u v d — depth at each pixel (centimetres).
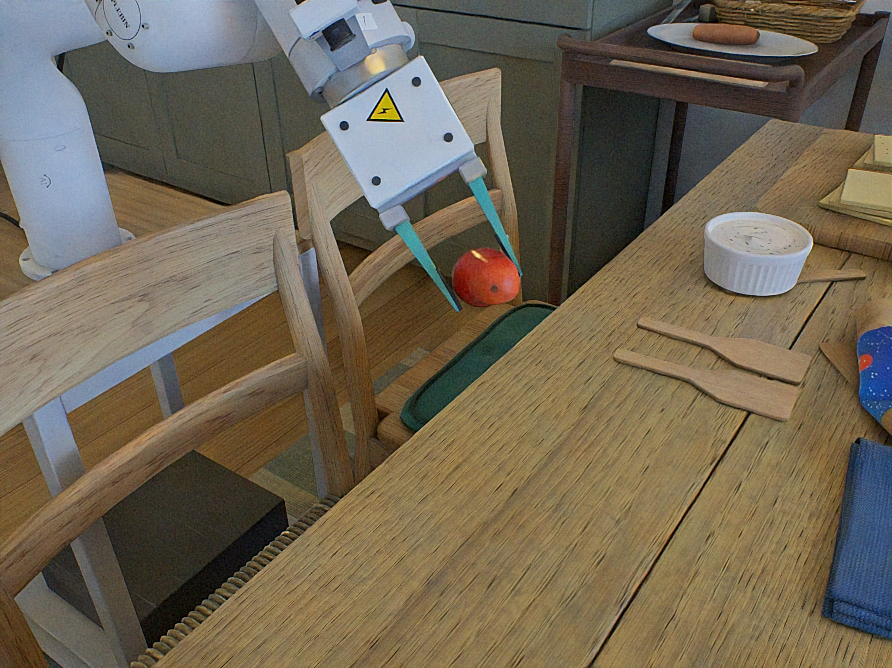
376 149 51.2
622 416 56.3
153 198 106.8
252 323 208.4
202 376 189.3
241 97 229.8
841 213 78.9
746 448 53.3
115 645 92.0
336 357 194.9
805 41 148.3
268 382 81.6
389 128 51.0
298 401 180.7
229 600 43.8
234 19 53.0
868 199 77.2
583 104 169.5
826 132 98.0
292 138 226.4
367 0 49.3
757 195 87.2
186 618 78.5
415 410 101.3
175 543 112.7
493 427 55.5
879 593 42.5
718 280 70.1
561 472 51.7
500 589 44.1
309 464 162.7
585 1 158.0
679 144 201.4
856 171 83.0
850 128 176.4
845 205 78.0
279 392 83.1
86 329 67.7
